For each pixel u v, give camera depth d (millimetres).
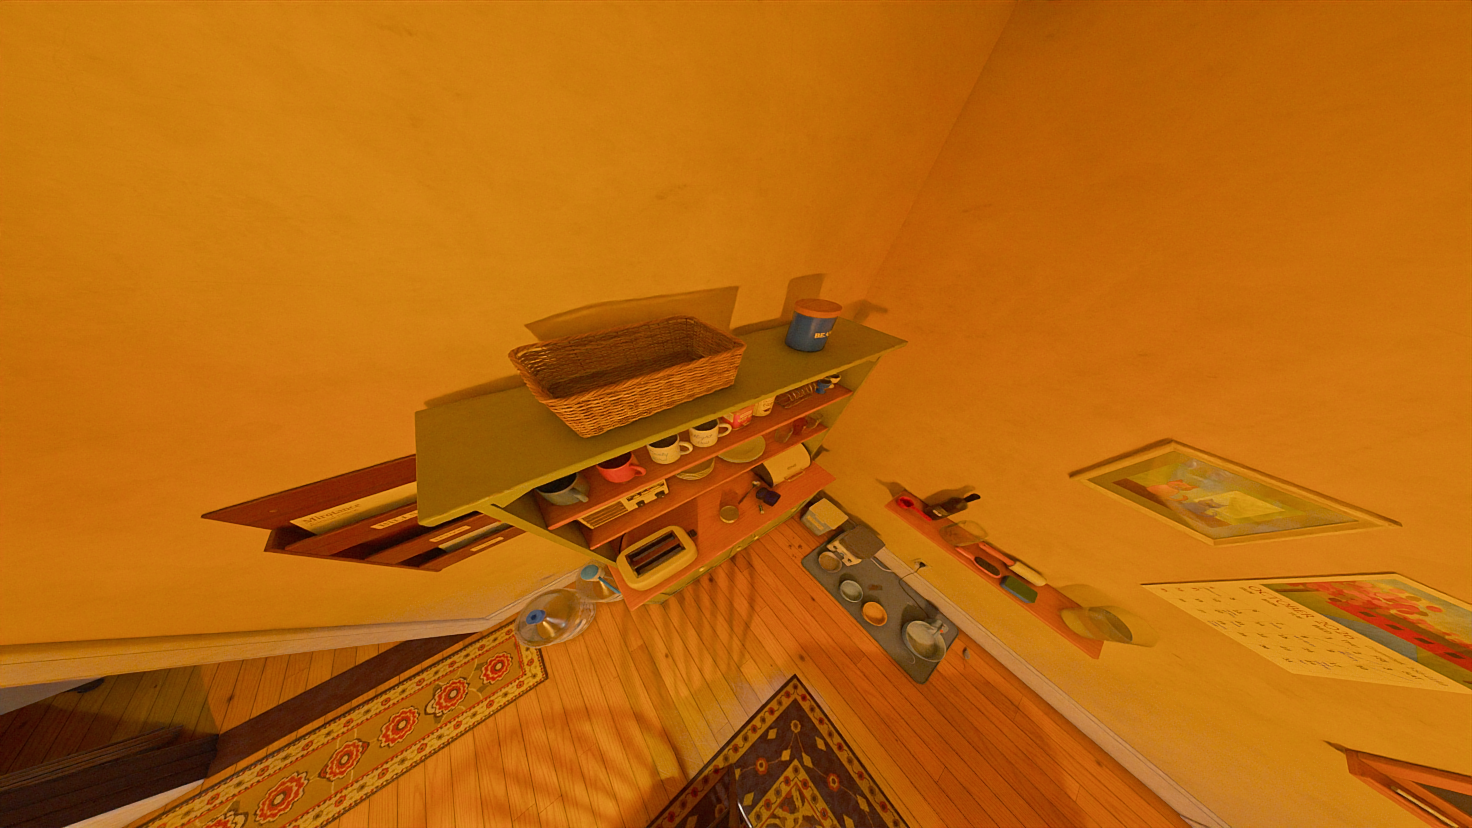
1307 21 395
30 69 203
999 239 728
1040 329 755
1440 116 369
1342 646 641
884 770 1207
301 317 358
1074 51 530
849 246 814
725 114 435
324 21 241
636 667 1418
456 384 518
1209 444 642
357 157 297
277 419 419
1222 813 1043
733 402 558
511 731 1236
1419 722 619
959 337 906
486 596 1245
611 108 367
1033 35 552
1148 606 889
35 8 192
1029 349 793
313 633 789
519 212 393
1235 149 470
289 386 400
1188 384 622
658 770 1176
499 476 396
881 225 820
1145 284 599
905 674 1453
